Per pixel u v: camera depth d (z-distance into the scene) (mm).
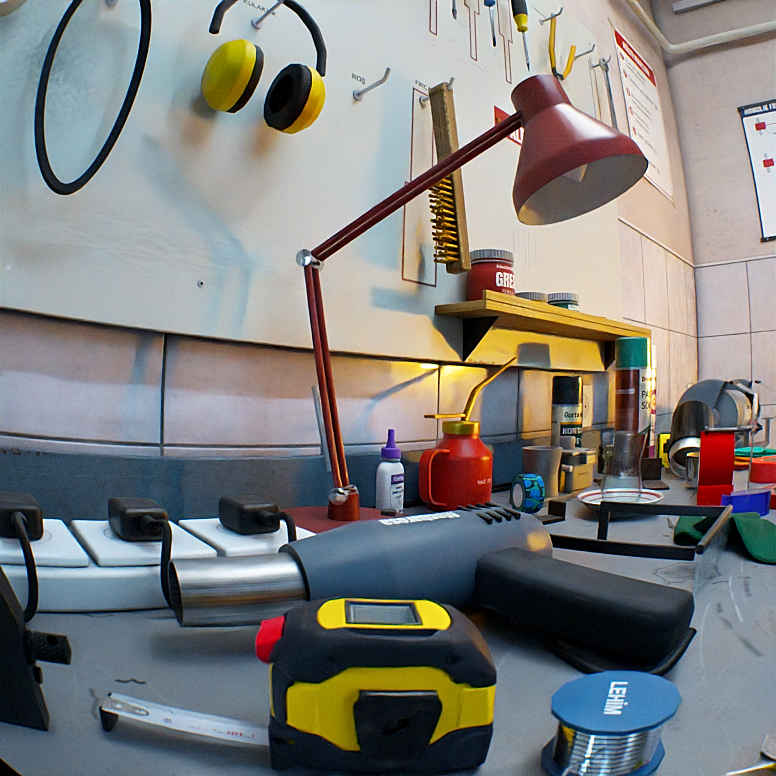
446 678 151
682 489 715
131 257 477
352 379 692
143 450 492
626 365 895
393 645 151
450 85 755
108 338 482
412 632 159
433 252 772
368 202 697
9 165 392
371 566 271
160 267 498
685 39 1879
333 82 675
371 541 284
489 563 296
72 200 437
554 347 972
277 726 143
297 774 138
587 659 239
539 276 959
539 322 822
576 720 138
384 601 183
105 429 467
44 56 414
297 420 628
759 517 441
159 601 279
